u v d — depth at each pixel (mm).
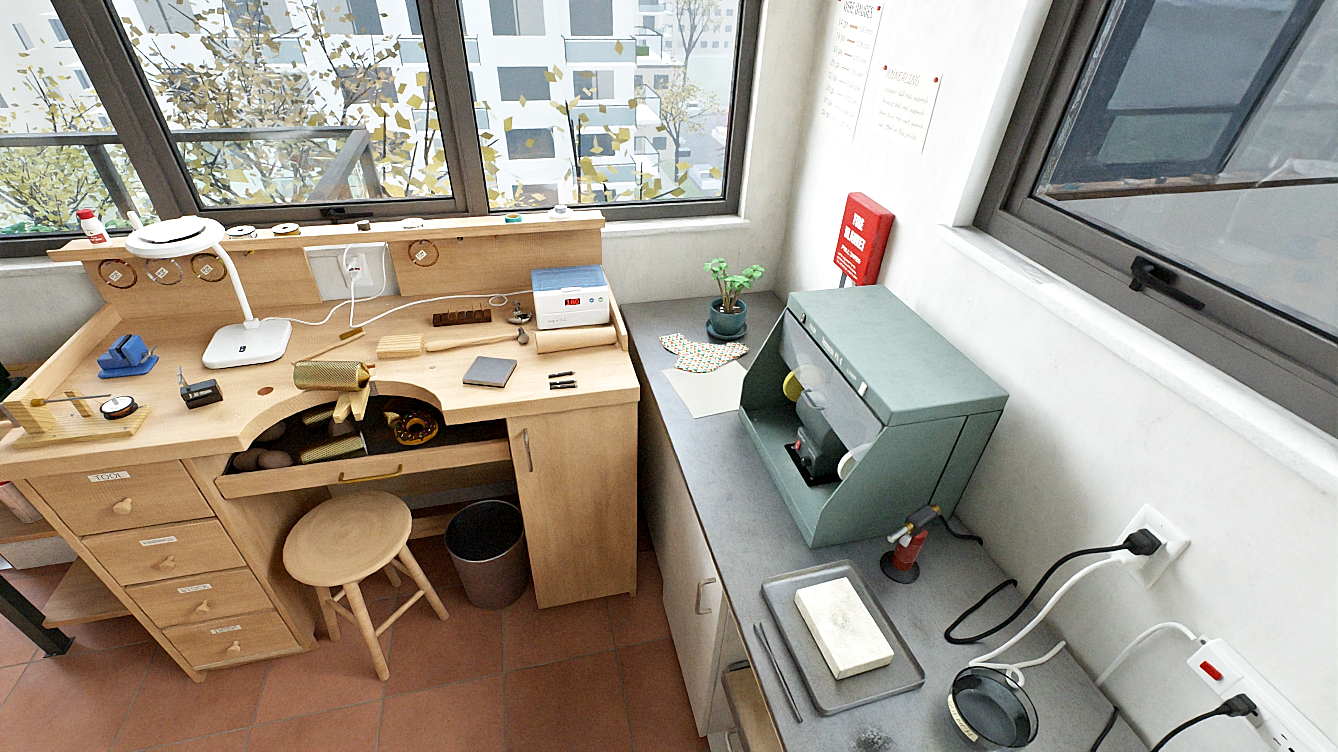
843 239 1489
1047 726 892
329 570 1463
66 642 1752
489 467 2119
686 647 1565
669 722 1635
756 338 1755
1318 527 663
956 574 1106
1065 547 996
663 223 1796
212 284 1545
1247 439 701
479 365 1403
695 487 1263
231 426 1225
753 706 1257
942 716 899
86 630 1795
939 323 1236
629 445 1504
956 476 1111
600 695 1688
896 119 1291
